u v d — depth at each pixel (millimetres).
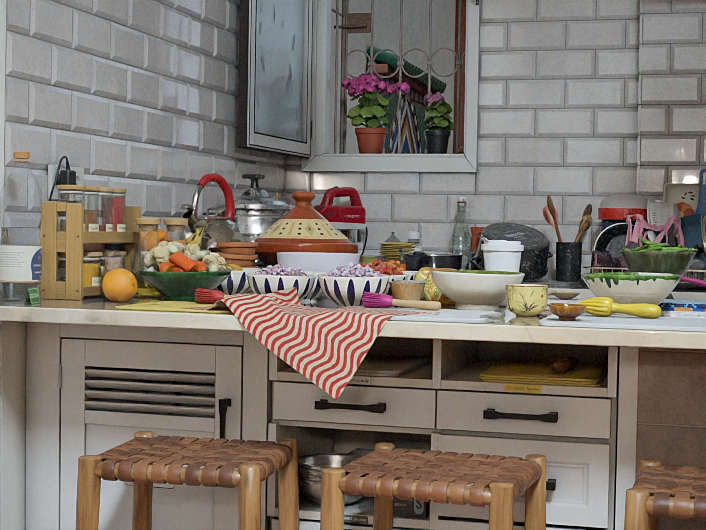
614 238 4047
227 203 3561
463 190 4444
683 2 4129
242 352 2759
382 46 7134
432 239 4477
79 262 2770
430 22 4798
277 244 3302
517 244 2813
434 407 2638
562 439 2586
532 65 4369
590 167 4326
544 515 2463
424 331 2300
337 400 2695
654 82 4159
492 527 2181
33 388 2894
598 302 2394
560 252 4095
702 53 4115
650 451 2519
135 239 3022
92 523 2367
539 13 4359
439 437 2636
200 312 2449
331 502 2279
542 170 4366
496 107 4410
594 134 4321
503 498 2173
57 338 2874
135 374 2826
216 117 3964
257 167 4345
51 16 2957
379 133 4638
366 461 2416
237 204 3696
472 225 4440
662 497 2133
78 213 2769
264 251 3324
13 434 2855
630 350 2525
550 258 4365
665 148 4154
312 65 4564
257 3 4083
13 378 2850
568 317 2269
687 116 4133
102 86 3216
